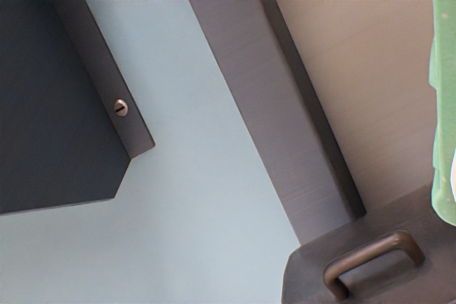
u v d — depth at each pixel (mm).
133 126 710
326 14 604
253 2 586
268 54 598
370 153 635
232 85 612
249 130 622
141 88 700
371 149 633
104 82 701
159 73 691
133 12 677
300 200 633
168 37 679
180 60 684
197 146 708
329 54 614
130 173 730
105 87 702
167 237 745
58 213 761
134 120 708
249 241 730
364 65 611
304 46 616
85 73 698
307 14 607
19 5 651
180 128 705
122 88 700
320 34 610
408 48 600
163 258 754
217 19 596
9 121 612
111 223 753
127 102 703
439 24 58
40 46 660
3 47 625
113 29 686
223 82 683
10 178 599
